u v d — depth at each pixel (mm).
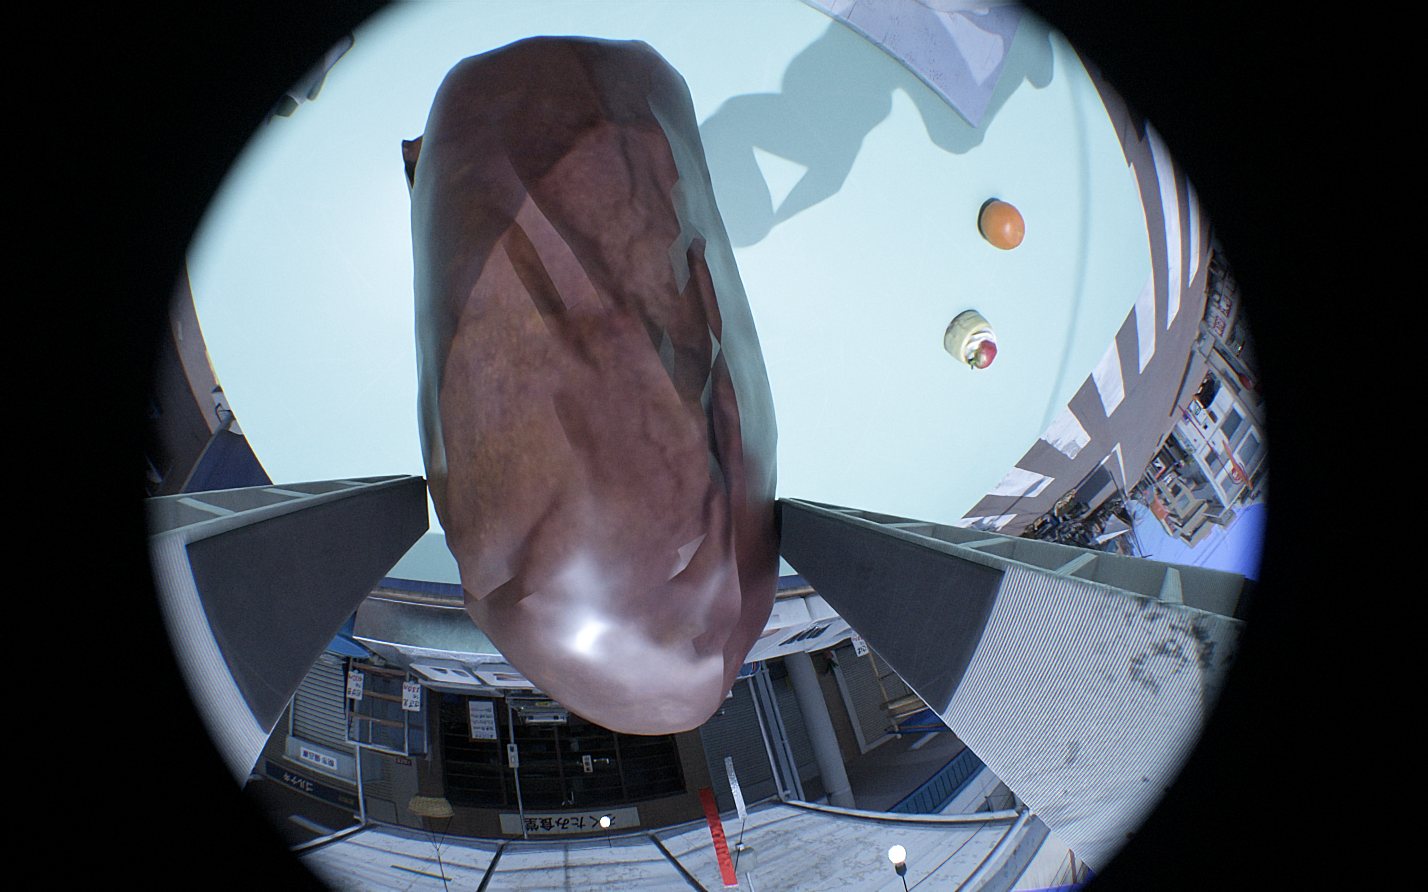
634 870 1180
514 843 1342
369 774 1348
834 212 271
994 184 236
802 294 339
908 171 236
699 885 967
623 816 3634
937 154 217
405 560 530
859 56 143
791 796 2647
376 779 1410
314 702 1376
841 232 288
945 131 195
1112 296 372
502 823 2870
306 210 116
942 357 443
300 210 112
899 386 473
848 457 579
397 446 349
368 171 130
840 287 338
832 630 1452
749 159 225
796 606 1095
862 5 92
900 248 306
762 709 3385
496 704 3716
